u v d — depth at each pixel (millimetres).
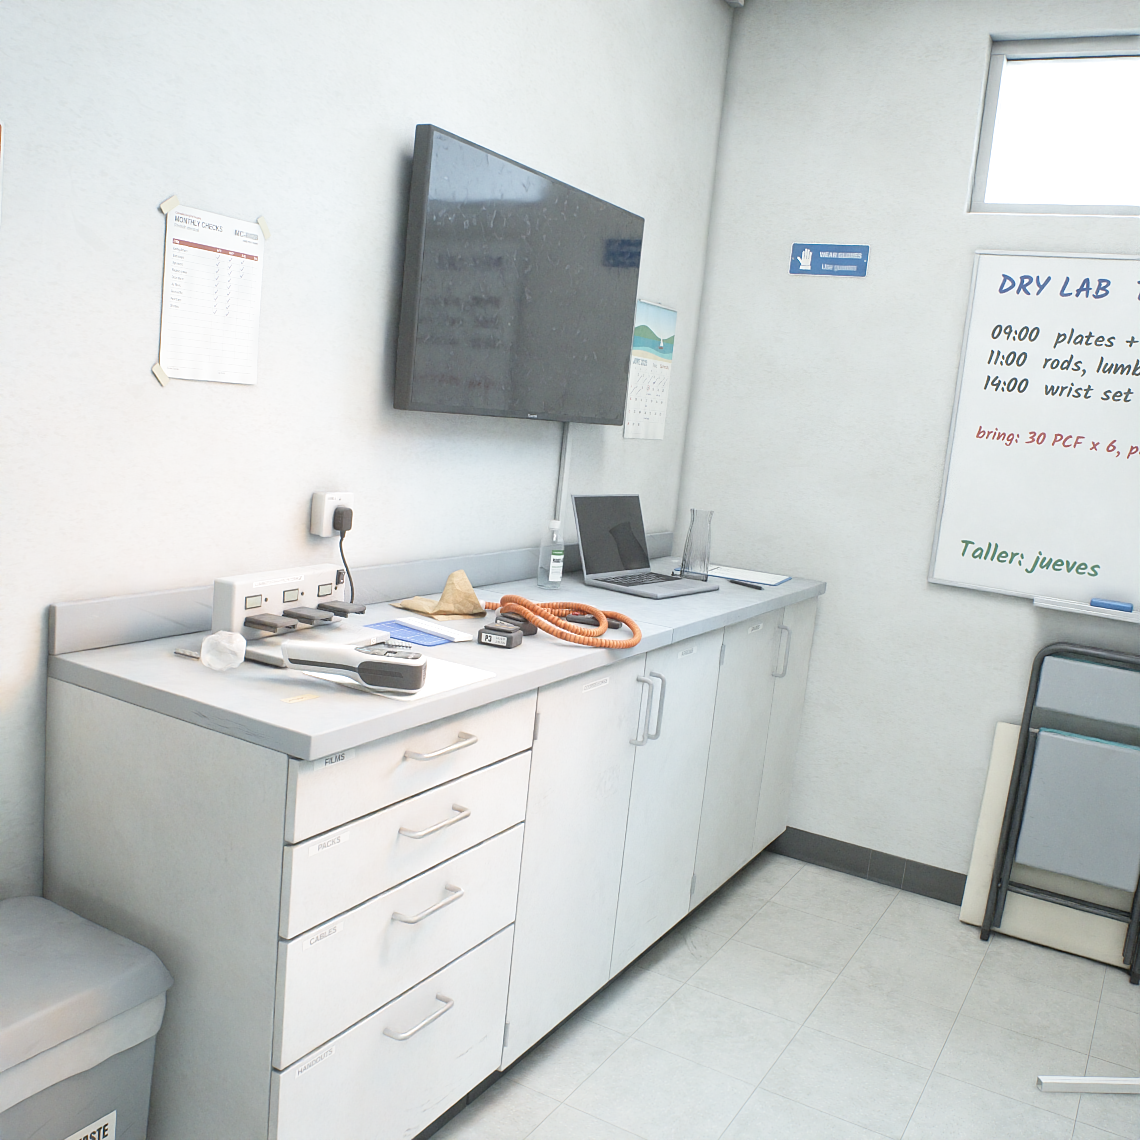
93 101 1638
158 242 1783
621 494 3120
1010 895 3196
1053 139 3172
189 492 1925
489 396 2536
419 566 2508
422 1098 1901
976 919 3234
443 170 2259
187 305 1851
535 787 2073
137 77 1696
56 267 1633
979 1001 2807
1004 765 3232
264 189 1957
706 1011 2638
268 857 1525
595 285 2870
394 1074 1812
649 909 2673
